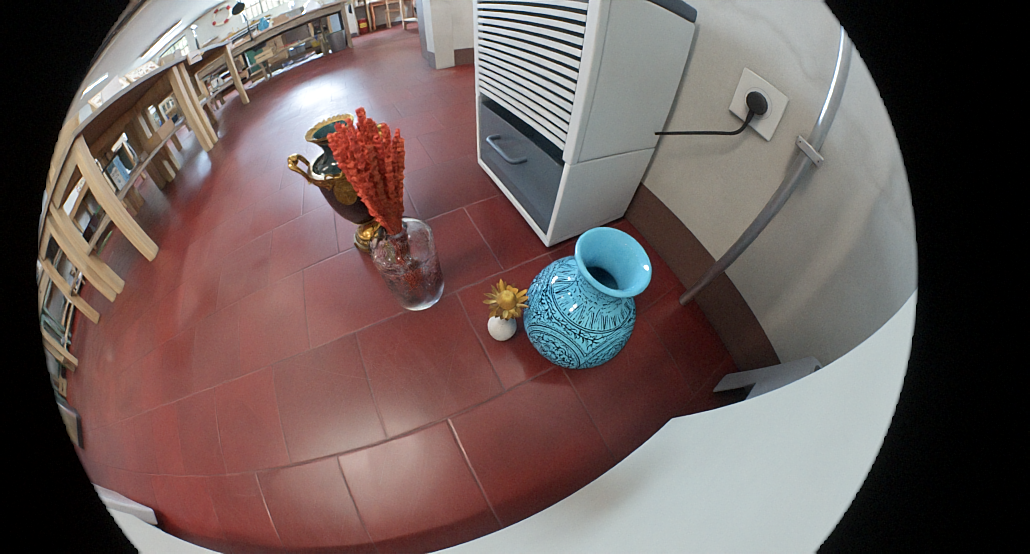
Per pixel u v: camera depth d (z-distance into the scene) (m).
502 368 0.411
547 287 0.334
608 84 0.259
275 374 0.395
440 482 0.312
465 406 0.378
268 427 0.337
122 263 0.611
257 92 1.969
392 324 0.456
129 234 0.432
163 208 0.819
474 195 0.632
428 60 1.495
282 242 0.576
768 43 0.104
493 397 0.385
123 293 0.491
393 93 1.099
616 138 0.347
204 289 0.501
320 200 0.655
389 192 0.282
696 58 0.240
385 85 1.198
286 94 1.494
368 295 0.488
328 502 0.278
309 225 0.603
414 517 0.278
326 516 0.262
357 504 0.283
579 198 0.435
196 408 0.325
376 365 0.414
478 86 0.494
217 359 0.398
